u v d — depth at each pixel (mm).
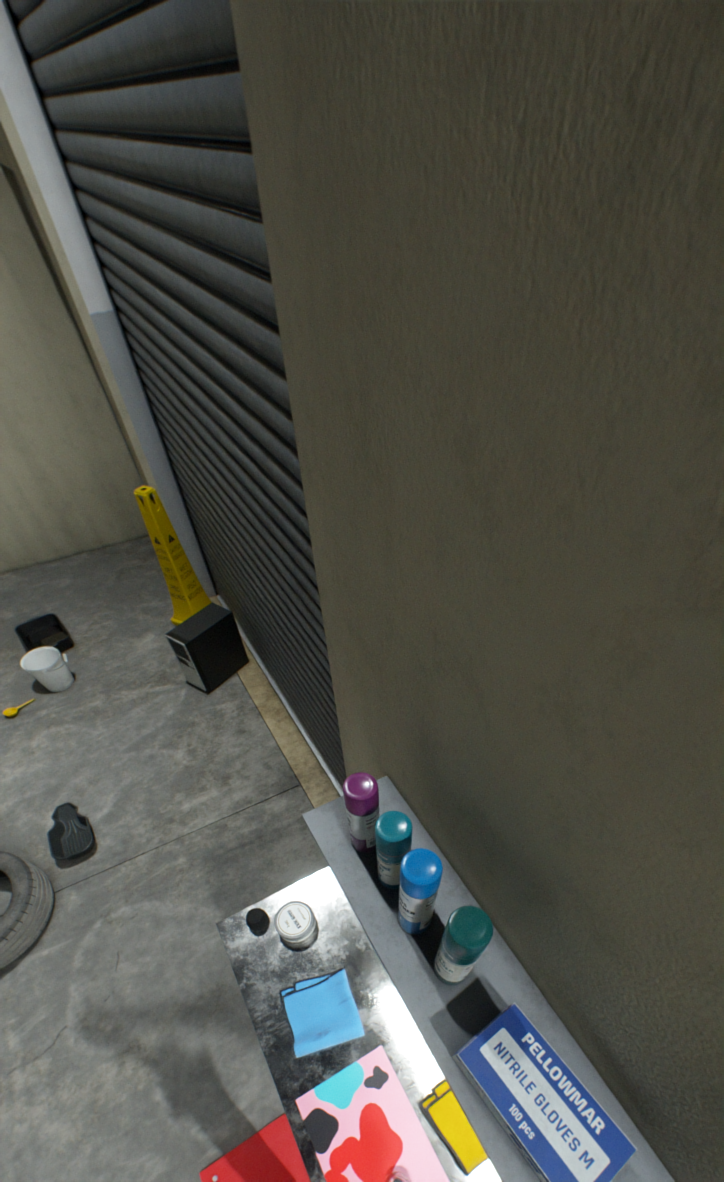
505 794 586
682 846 368
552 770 476
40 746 2890
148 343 2078
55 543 4019
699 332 221
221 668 3122
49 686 3107
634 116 209
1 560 3920
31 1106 1840
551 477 328
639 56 199
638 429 264
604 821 439
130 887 2359
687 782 338
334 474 622
